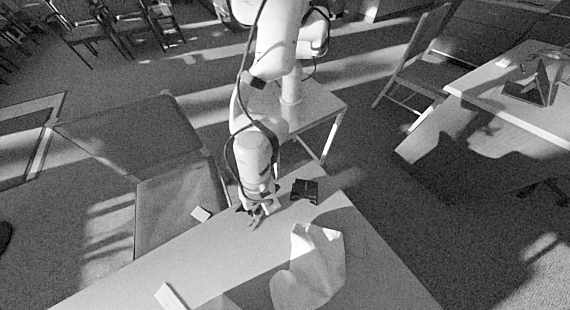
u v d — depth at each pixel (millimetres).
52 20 3284
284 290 368
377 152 1566
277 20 285
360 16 3756
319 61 2647
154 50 3008
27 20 3417
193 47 3054
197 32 3501
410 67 1564
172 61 2740
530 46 1217
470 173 1043
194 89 2245
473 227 1166
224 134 1740
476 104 875
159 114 703
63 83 2397
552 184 1243
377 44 2984
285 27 290
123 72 2554
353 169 1461
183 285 433
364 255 463
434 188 1286
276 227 513
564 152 718
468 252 1078
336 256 418
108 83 2375
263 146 298
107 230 1199
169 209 816
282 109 824
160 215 798
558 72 1003
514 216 1204
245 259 465
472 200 1099
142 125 697
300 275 427
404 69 1554
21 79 2486
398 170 1447
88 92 2249
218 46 3060
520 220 1187
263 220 526
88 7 2470
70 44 2339
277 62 306
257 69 315
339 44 3014
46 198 1353
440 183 1230
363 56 2720
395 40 3072
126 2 2619
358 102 2014
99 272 1051
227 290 426
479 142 944
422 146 1228
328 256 415
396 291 418
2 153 1635
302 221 522
